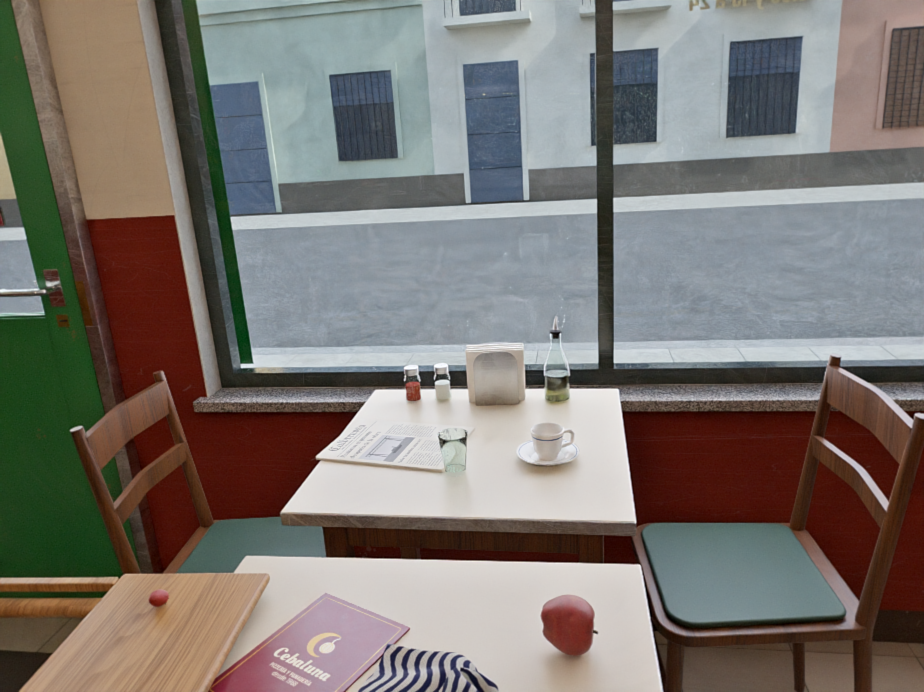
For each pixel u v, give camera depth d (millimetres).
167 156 1779
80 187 1829
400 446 1436
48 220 1822
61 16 1704
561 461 1307
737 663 1832
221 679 844
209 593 964
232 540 1679
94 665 842
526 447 1375
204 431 1993
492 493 1240
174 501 2080
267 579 994
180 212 1833
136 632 895
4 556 2184
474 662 849
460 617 929
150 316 1910
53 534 2129
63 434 2015
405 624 923
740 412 1745
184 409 1981
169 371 1952
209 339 1966
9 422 2030
